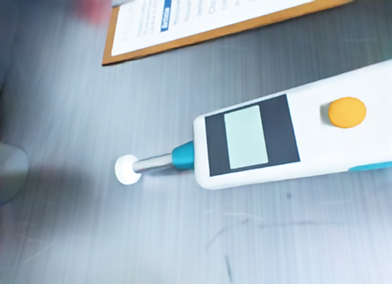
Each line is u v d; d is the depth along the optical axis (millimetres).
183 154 181
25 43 380
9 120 342
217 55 218
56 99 308
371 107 134
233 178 160
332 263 144
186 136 210
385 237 137
